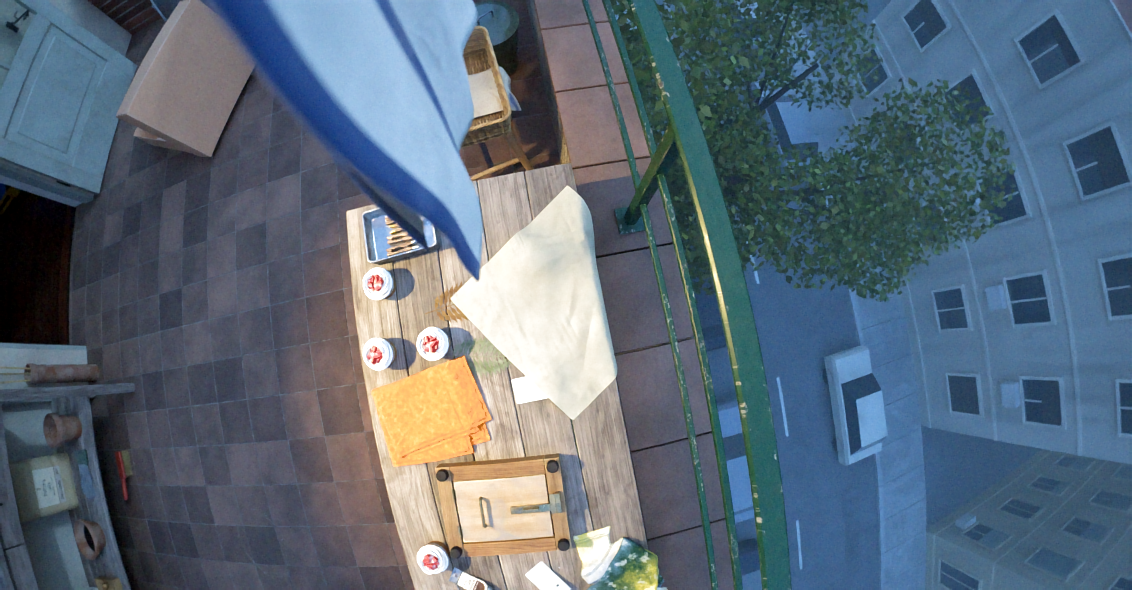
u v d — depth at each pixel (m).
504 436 0.758
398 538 1.392
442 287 0.799
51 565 0.862
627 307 0.990
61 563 0.919
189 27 1.234
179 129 1.365
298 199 1.583
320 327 1.507
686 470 0.934
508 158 1.619
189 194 1.582
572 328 0.789
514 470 0.721
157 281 1.515
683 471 0.934
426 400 0.750
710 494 0.925
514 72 1.681
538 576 0.713
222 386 1.456
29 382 1.021
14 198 1.571
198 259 1.536
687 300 0.667
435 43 0.149
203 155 1.565
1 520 0.576
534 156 1.624
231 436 1.425
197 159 1.610
